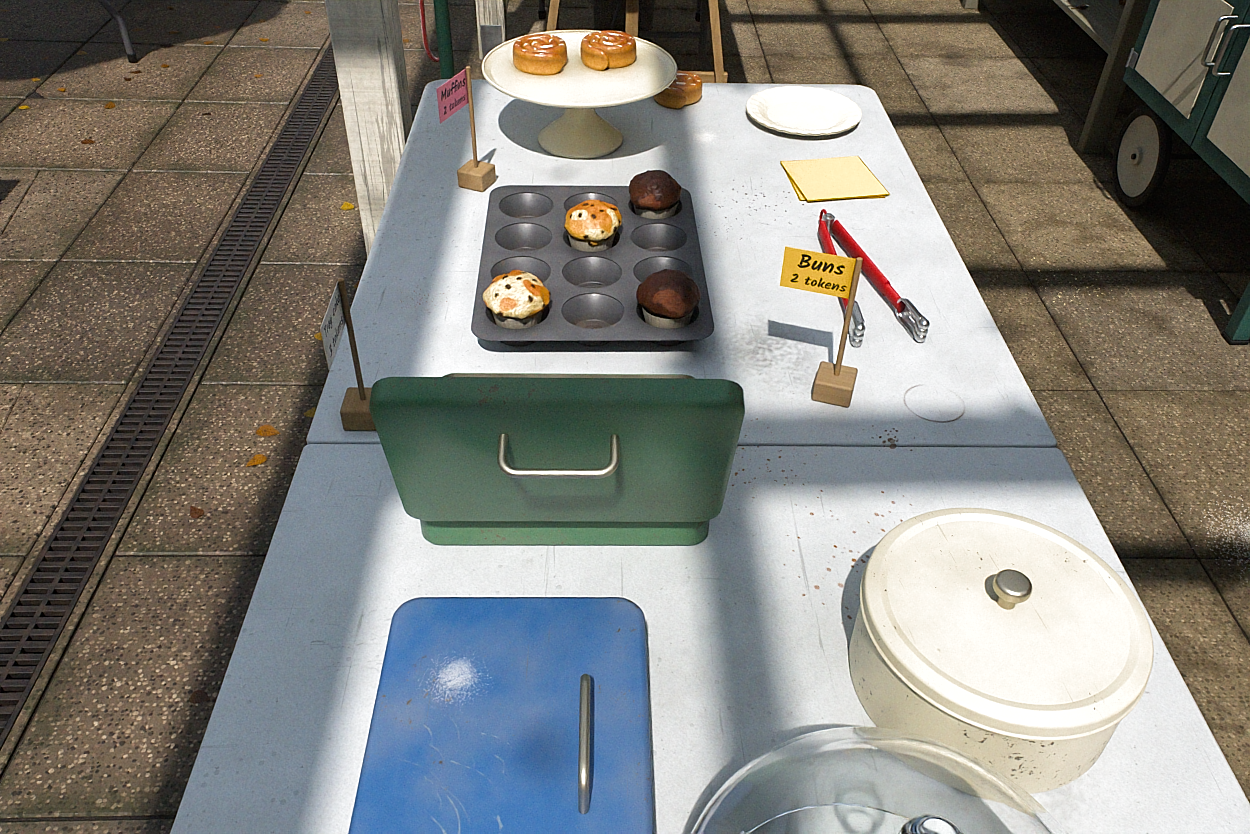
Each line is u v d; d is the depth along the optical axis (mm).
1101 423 2195
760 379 1085
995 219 2881
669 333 1092
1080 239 2802
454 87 1296
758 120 1559
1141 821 710
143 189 2906
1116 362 2366
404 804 634
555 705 690
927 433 1022
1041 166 3140
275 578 860
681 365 1101
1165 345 2422
